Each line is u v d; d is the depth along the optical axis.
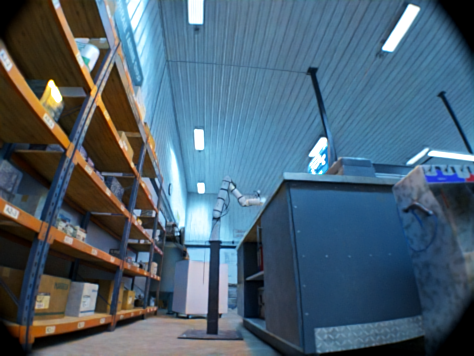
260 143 8.995
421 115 7.336
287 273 1.156
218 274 2.214
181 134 8.539
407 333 0.961
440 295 0.790
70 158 1.253
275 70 6.041
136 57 3.560
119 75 1.866
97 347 1.264
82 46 1.393
